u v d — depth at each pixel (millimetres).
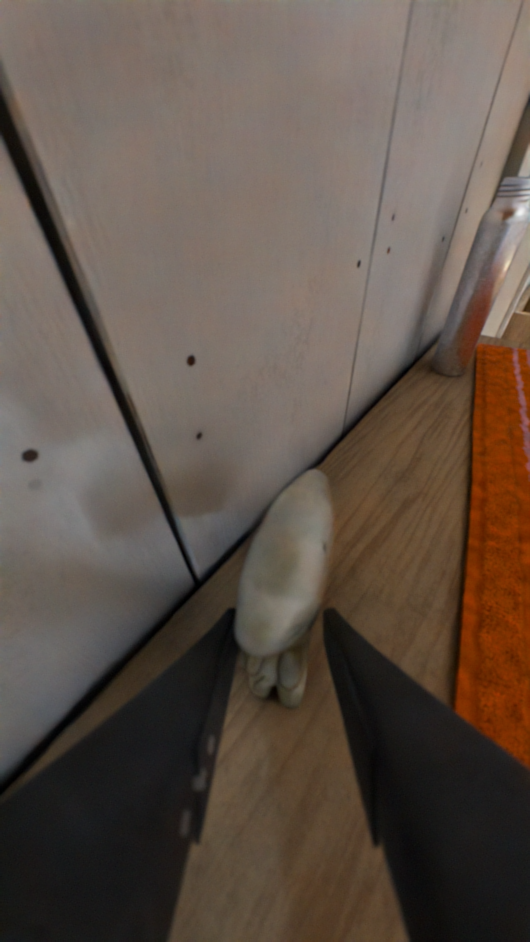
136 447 128
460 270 380
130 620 156
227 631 98
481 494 219
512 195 242
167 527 148
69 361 86
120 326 93
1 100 61
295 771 127
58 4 59
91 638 139
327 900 105
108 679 162
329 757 129
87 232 77
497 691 140
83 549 116
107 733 58
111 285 87
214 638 93
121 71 70
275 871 109
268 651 69
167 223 91
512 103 279
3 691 114
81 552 116
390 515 214
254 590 80
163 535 148
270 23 91
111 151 75
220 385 137
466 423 282
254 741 134
